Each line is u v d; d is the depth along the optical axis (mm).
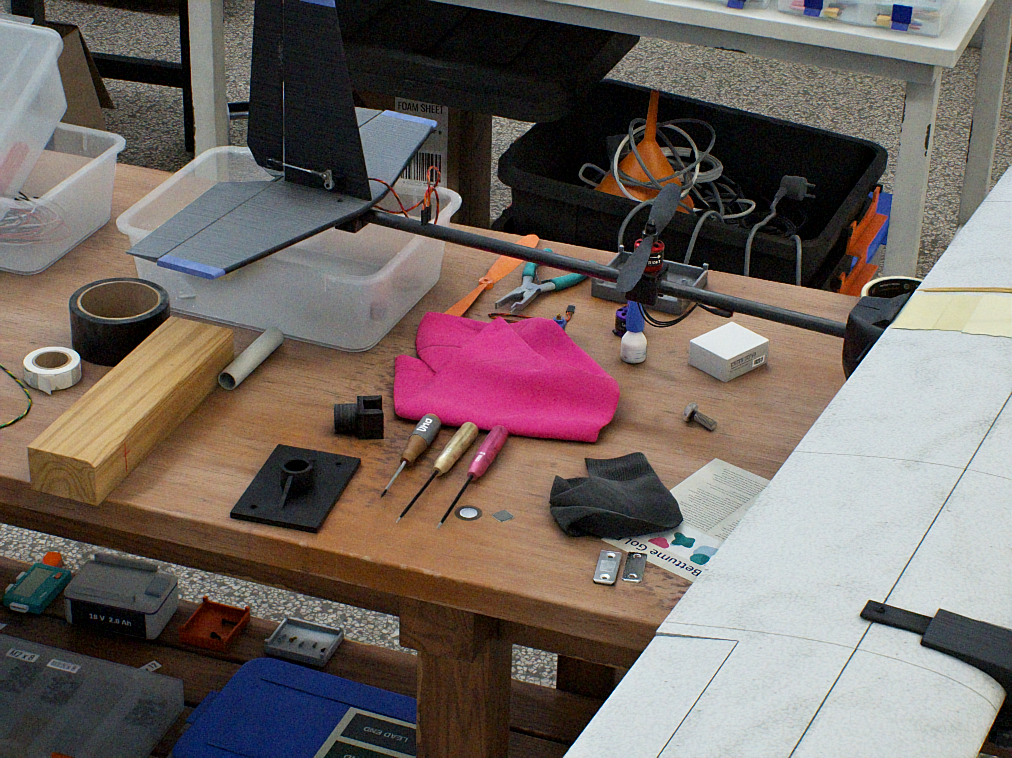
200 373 2115
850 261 3484
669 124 3367
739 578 1588
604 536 1945
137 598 2601
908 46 2924
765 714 1423
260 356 2185
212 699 2500
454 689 2032
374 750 2415
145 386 2065
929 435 1757
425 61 3338
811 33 2966
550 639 1997
